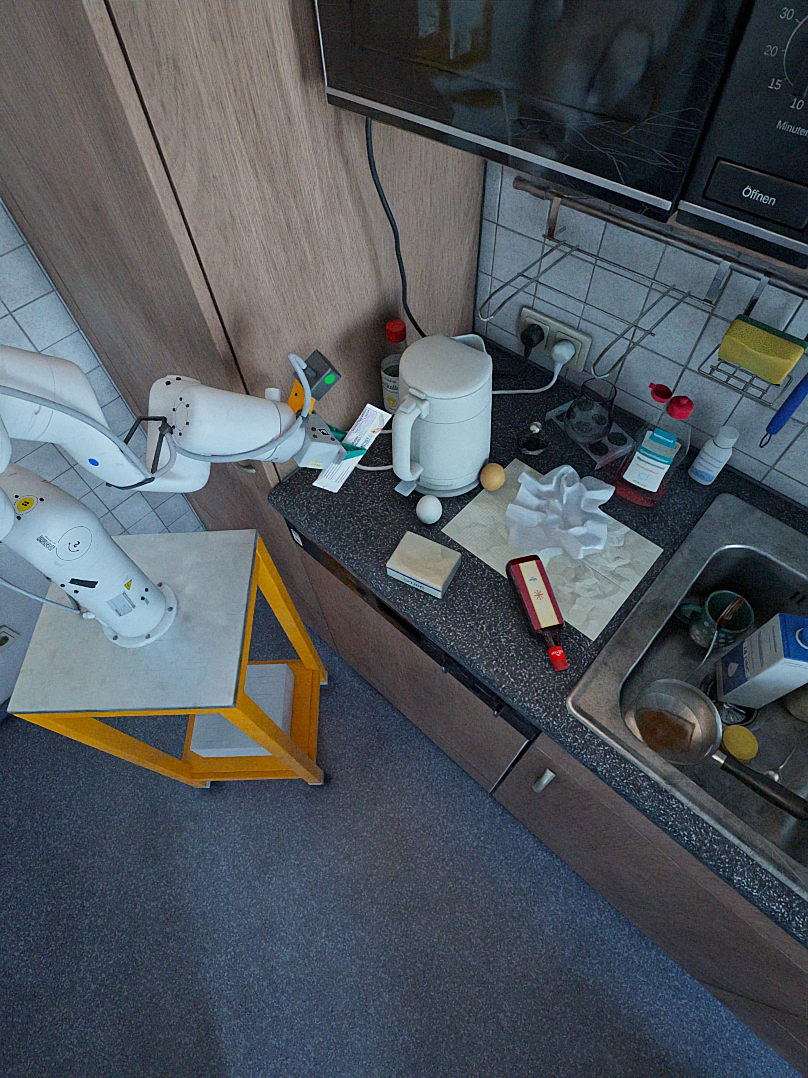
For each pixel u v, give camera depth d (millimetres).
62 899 1444
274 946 1374
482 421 832
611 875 1112
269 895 1436
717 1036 1241
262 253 682
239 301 697
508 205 922
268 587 1116
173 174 549
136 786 1596
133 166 546
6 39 555
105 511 1566
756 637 814
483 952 1351
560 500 918
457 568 860
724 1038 1238
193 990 1330
